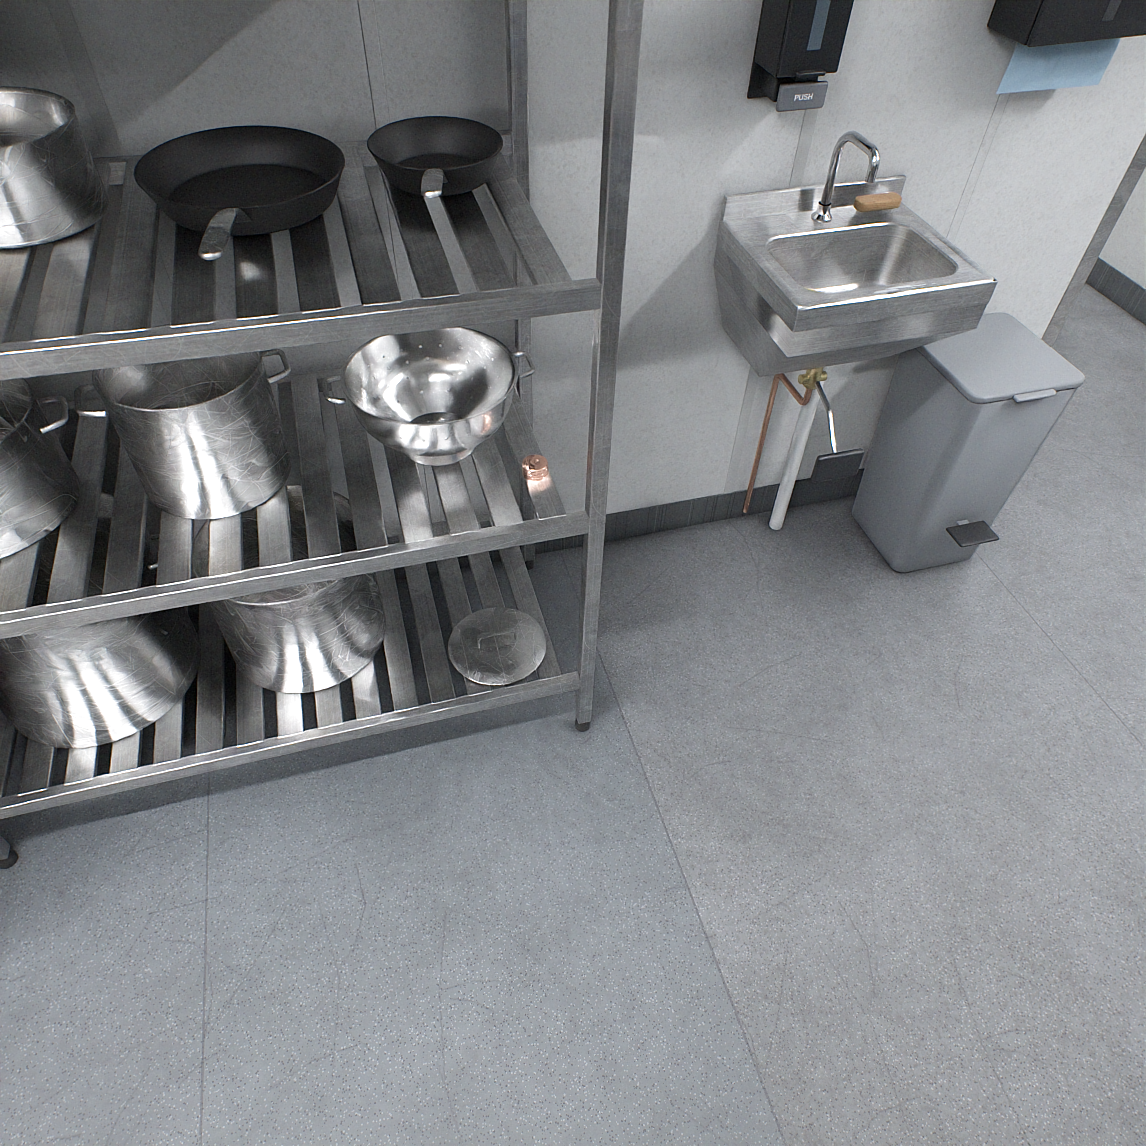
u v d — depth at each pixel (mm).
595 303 1124
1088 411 2771
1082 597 2214
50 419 1558
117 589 1284
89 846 1696
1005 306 2105
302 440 1537
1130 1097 1448
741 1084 1439
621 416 2015
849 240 1716
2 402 1409
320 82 1358
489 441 1549
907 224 1711
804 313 1491
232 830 1723
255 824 1733
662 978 1548
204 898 1630
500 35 1380
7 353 967
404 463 1500
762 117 1594
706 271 1795
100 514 1654
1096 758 1888
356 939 1583
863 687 2001
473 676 1737
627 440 2075
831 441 1825
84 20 1230
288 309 1605
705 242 1746
